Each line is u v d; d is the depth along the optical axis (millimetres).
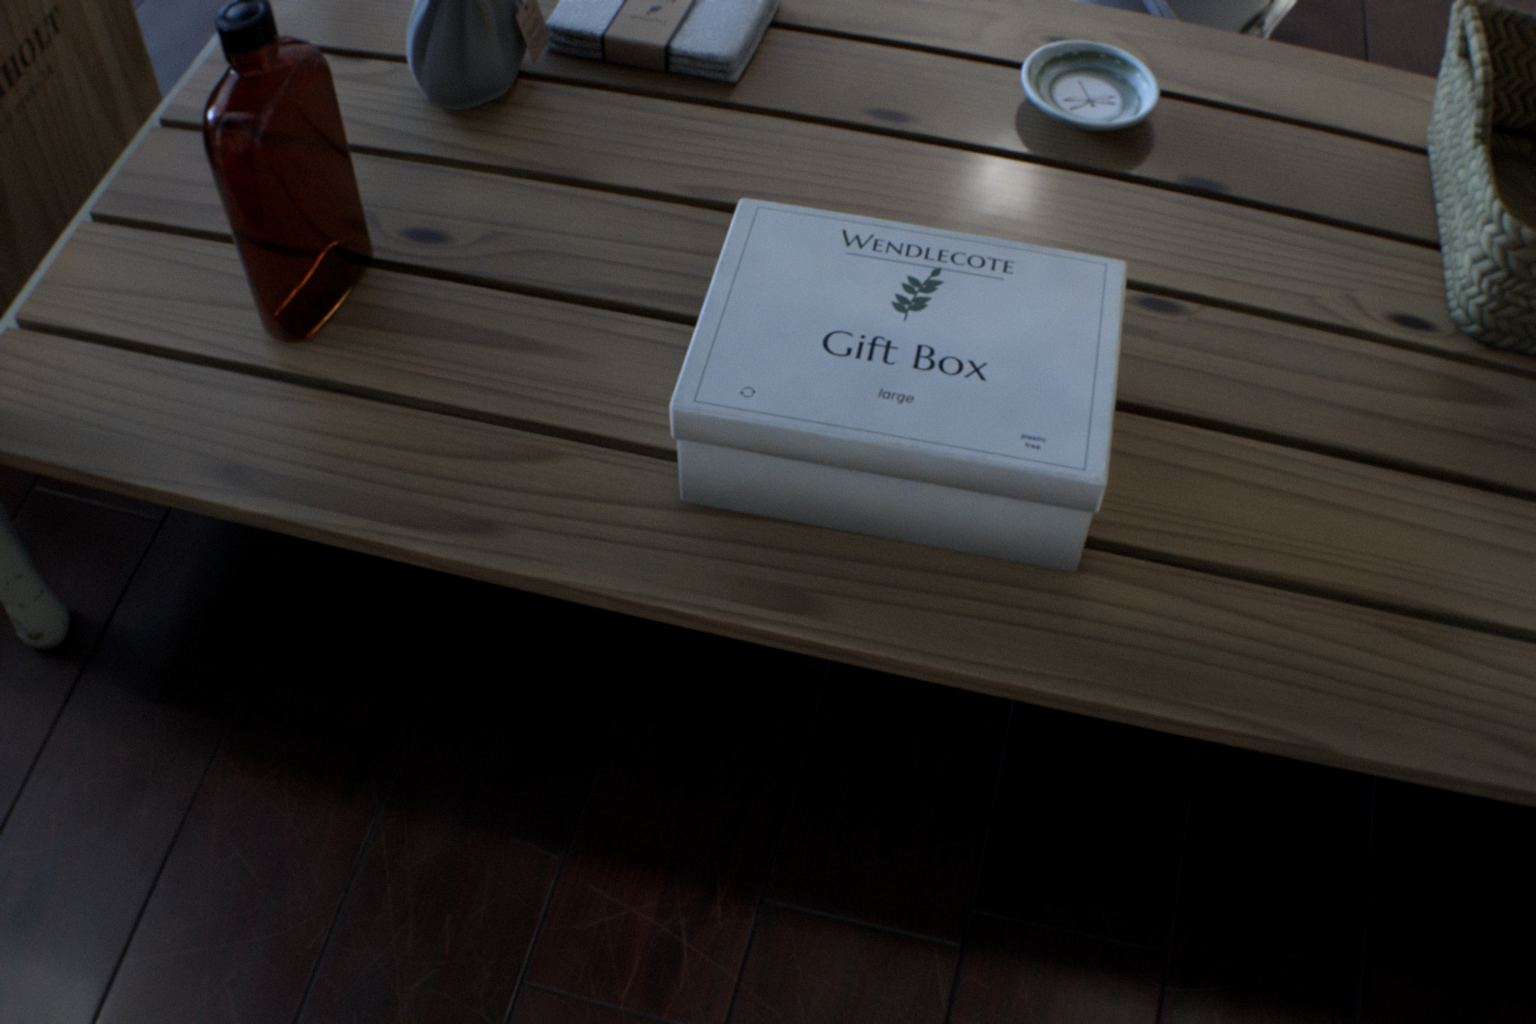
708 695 1025
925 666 774
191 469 847
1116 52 1041
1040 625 787
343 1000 895
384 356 898
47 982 893
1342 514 829
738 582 803
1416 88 1064
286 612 1063
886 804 978
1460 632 782
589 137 1015
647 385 883
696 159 1001
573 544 817
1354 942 914
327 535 827
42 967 899
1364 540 819
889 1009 896
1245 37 1093
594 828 967
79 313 923
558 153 1005
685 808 976
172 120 1038
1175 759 995
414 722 1012
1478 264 865
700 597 797
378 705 1019
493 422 879
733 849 959
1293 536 820
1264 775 987
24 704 1014
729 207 977
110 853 949
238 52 763
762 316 805
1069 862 952
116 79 1237
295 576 1081
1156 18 1104
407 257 947
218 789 979
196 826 963
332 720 1012
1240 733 750
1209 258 949
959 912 933
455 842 960
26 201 1153
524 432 863
